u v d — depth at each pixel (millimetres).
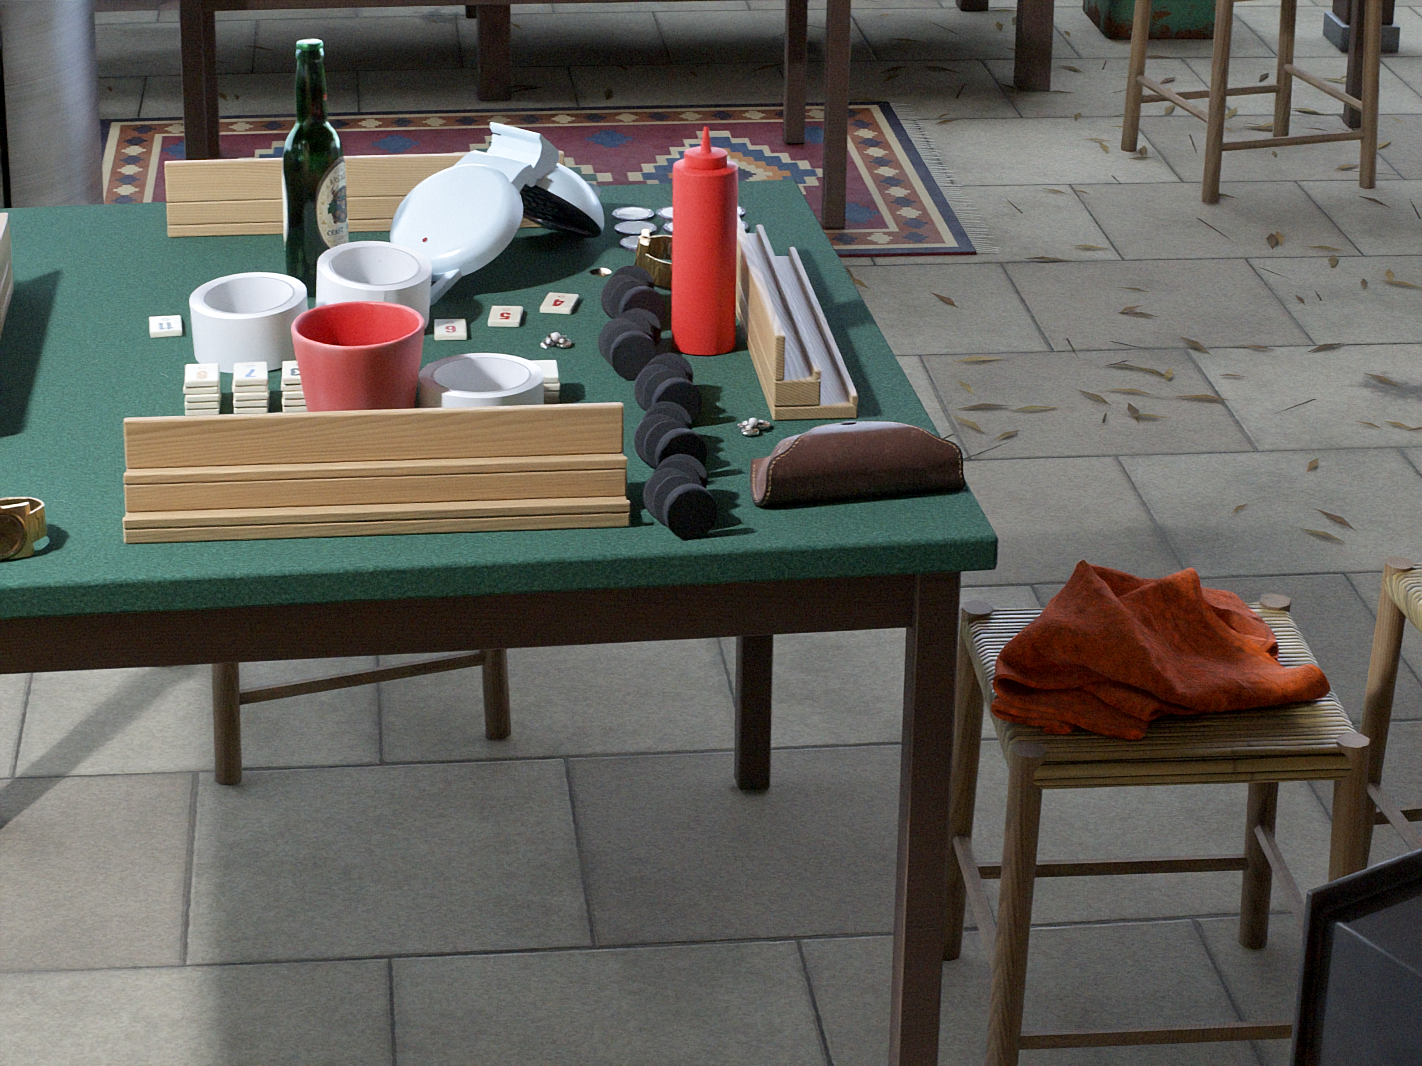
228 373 2691
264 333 2678
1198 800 3406
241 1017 2980
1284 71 5646
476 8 5813
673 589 2412
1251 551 4013
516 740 3509
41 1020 2965
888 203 5279
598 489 2424
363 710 3568
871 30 6335
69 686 3609
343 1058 2920
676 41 6231
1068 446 4325
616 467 2419
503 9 5764
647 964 3083
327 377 2487
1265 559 3991
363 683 3434
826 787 3421
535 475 2413
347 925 3139
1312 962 1419
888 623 2451
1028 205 5304
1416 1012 1369
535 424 2430
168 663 2370
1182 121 5785
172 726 3523
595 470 2418
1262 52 6248
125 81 5927
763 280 2706
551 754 3480
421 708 3576
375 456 2424
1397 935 1392
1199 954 3114
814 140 5604
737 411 2628
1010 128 5718
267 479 2389
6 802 3354
